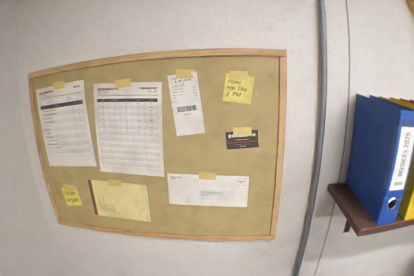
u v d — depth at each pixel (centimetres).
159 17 64.1
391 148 47.3
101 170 77.7
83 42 66.8
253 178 75.6
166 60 66.6
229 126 71.3
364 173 61.4
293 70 66.8
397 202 49.2
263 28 63.8
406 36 59.4
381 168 51.8
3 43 58.6
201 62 66.3
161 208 80.7
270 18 62.7
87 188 80.5
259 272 89.4
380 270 89.3
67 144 75.7
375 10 58.3
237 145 72.6
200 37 65.5
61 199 83.1
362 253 85.6
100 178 78.8
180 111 70.6
